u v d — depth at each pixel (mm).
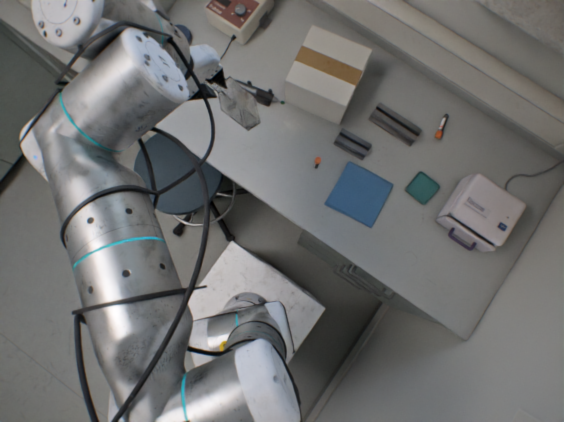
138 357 351
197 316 1141
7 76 1591
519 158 1076
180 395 356
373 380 1420
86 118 422
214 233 1957
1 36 1467
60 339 1888
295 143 1086
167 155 1366
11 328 1897
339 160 1079
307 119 1096
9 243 1956
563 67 824
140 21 450
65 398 1850
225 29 1099
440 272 1034
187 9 1146
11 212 1979
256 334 558
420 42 956
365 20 1009
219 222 1890
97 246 375
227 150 1085
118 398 358
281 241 1949
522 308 888
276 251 1942
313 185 1069
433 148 1082
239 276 1156
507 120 1059
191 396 352
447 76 1003
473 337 998
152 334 354
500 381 800
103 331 352
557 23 614
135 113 425
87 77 413
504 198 960
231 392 345
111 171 414
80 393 1853
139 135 465
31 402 1848
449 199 1042
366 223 1048
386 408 1187
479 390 843
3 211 1980
